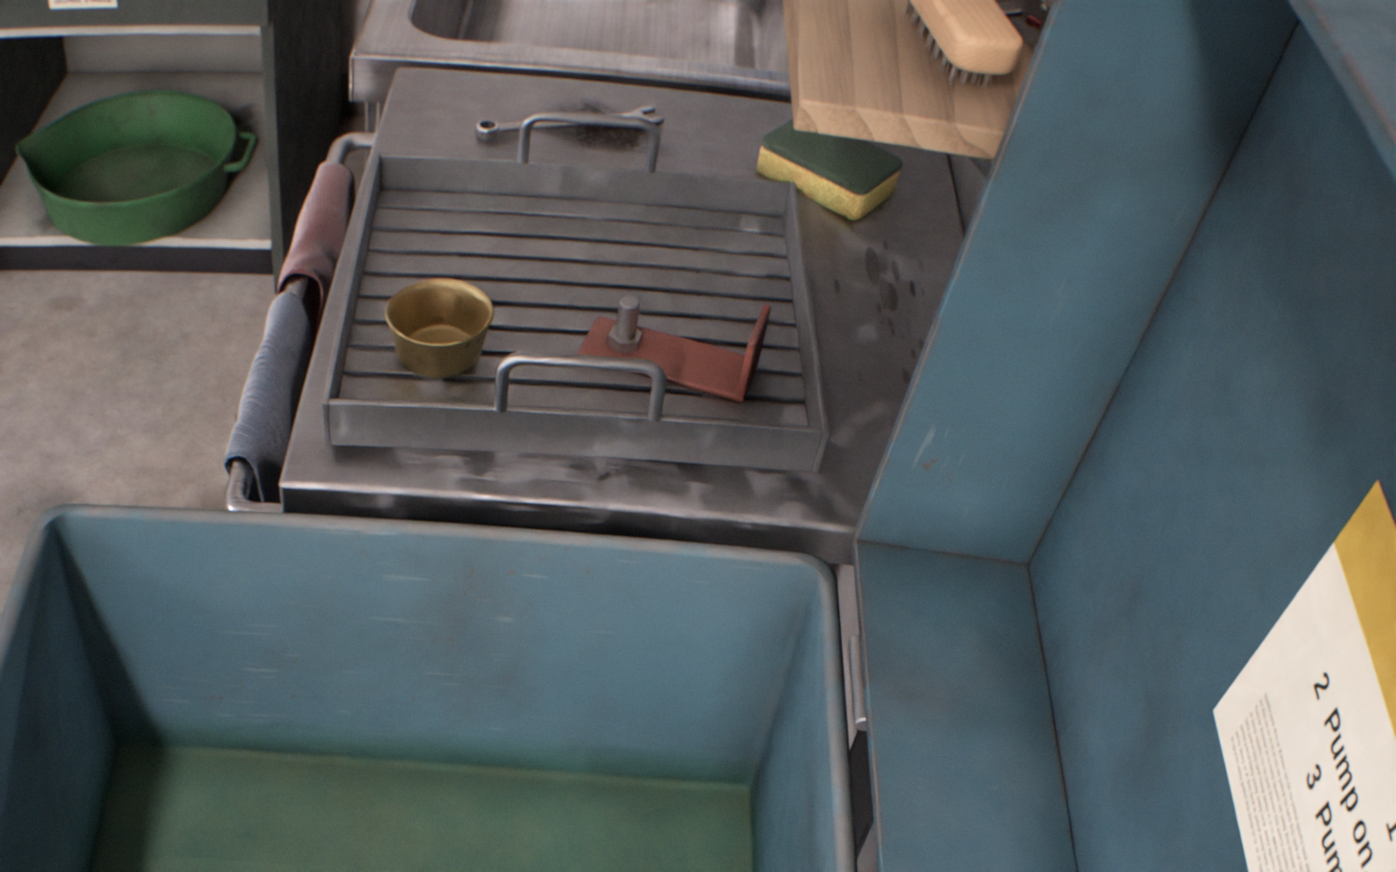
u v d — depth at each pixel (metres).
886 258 1.061
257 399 0.954
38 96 2.220
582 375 0.919
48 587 0.827
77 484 1.976
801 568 0.890
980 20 0.660
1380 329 0.524
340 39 2.345
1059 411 0.793
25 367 2.080
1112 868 0.748
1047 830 0.801
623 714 1.012
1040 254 0.701
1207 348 0.672
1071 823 0.807
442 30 1.364
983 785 0.808
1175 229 0.684
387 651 0.946
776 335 0.969
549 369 0.917
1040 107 0.626
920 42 0.701
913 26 0.710
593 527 0.901
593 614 0.922
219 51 2.341
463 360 0.884
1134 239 0.691
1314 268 0.573
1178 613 0.693
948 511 0.861
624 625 0.932
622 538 0.874
